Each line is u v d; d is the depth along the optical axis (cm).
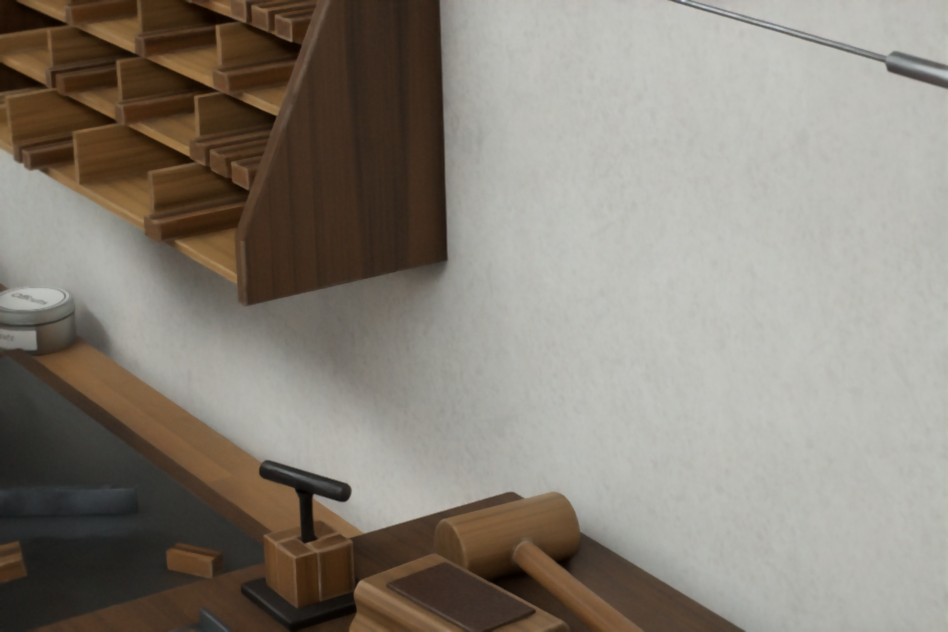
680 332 160.8
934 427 141.1
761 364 154.0
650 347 164.1
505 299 178.8
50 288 246.3
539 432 178.6
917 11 135.1
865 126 140.8
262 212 174.6
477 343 183.5
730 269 154.7
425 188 181.6
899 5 136.3
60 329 241.8
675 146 157.0
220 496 205.7
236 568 192.0
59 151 203.8
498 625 148.1
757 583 159.2
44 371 234.2
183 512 202.2
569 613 160.2
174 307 230.1
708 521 162.5
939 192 136.6
